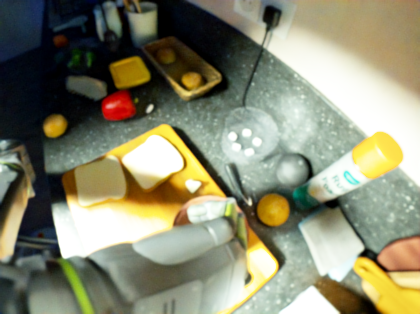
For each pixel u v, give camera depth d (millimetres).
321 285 199
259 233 306
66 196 408
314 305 152
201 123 521
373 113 204
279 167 351
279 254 265
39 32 2674
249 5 398
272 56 387
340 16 219
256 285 216
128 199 366
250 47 443
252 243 271
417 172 140
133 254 83
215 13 538
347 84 243
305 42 305
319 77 298
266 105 455
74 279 62
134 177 387
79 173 401
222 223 99
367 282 162
